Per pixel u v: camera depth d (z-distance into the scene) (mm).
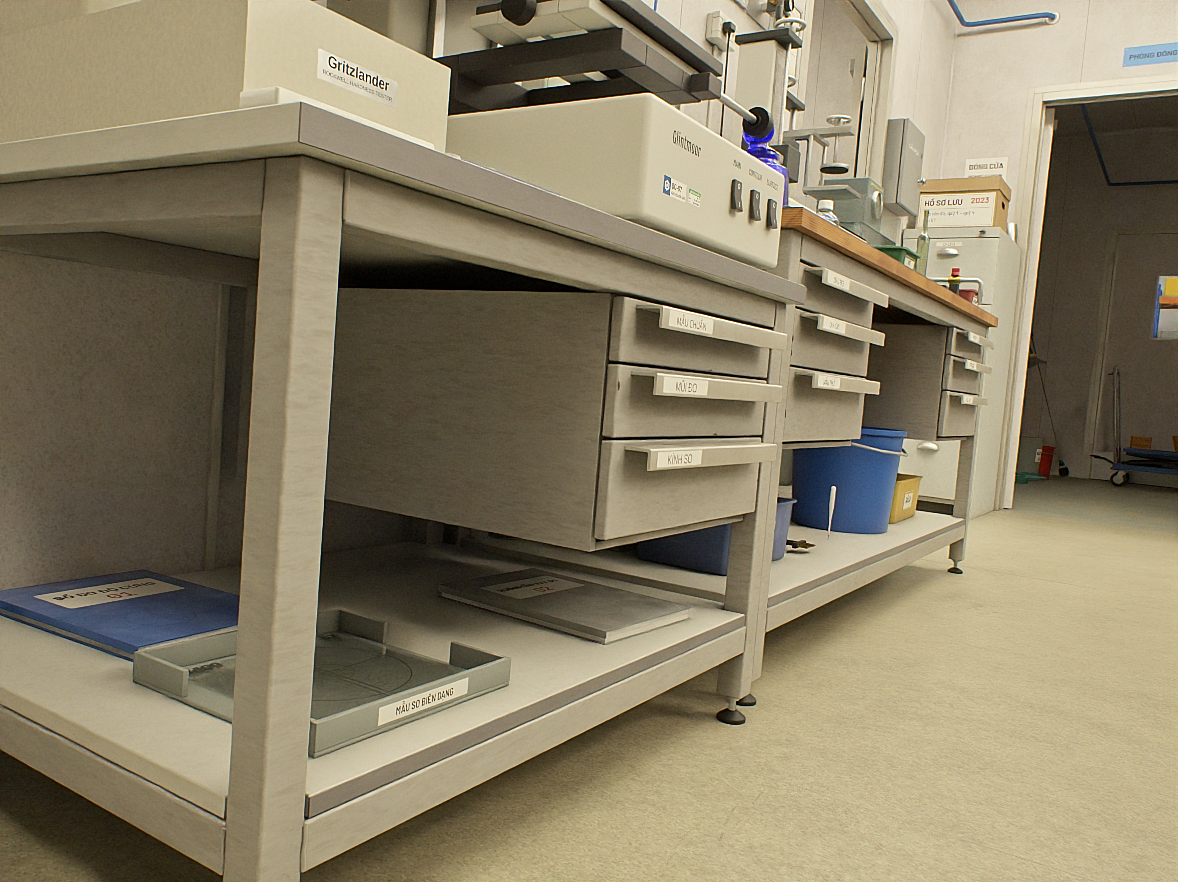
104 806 765
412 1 1305
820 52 5231
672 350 1101
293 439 646
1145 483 7643
